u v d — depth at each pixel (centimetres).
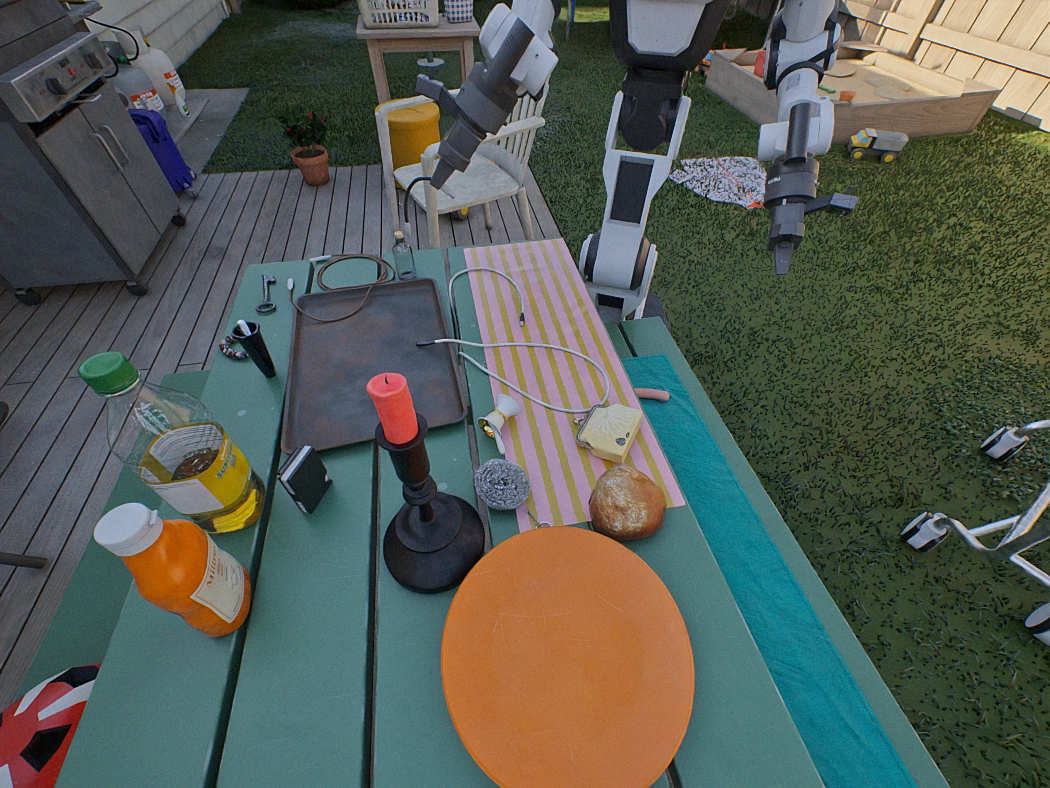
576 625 52.8
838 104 314.2
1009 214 268.4
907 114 329.0
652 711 47.1
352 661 52.6
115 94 209.7
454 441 72.7
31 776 60.5
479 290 98.7
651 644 51.3
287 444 70.5
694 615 56.1
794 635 81.6
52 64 171.2
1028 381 181.5
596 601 54.5
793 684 76.8
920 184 289.8
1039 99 344.2
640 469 69.5
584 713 47.4
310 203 272.9
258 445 71.9
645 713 47.1
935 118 335.4
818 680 77.2
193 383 119.6
